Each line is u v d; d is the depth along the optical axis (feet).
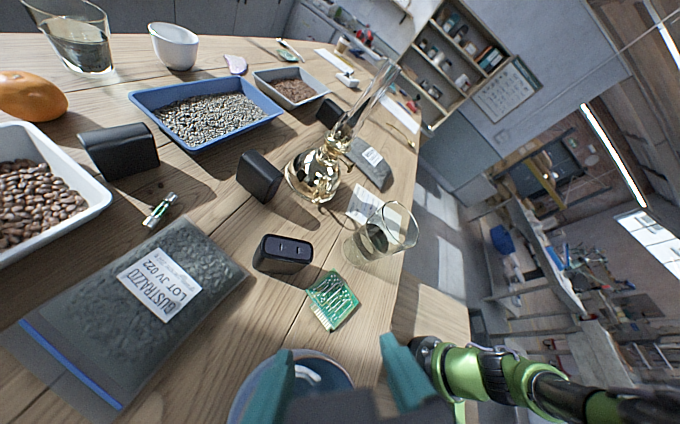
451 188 10.945
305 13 6.398
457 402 1.185
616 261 15.852
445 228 8.484
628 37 8.099
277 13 6.127
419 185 9.262
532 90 6.722
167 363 0.505
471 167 9.738
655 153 10.736
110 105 0.791
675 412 0.308
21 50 0.668
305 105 1.759
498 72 6.815
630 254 15.213
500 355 1.046
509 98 7.218
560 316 12.301
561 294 5.345
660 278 12.755
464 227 9.816
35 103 0.537
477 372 1.140
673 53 5.518
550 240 22.759
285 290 0.836
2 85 0.475
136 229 0.635
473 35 6.409
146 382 0.458
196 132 0.945
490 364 1.057
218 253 0.714
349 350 0.831
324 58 2.865
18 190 0.465
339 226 1.206
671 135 9.815
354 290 1.022
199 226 0.773
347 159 1.636
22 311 0.390
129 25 3.133
